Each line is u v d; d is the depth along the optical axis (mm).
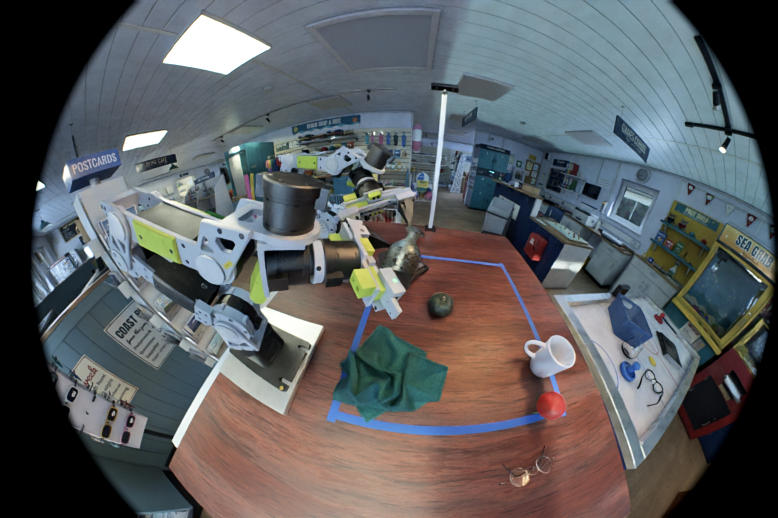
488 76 942
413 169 5702
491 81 986
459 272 587
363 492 94
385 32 513
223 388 169
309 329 340
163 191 2003
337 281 190
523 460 114
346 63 867
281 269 144
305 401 213
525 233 2061
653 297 662
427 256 665
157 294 225
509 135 3048
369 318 408
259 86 835
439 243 762
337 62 842
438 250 709
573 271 1515
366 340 349
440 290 507
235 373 198
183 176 2717
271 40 339
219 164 4297
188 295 114
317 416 195
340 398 228
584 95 546
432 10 302
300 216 125
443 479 115
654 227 771
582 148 1736
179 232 82
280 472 88
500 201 2125
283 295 436
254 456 92
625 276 1163
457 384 269
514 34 337
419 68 1004
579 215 2138
